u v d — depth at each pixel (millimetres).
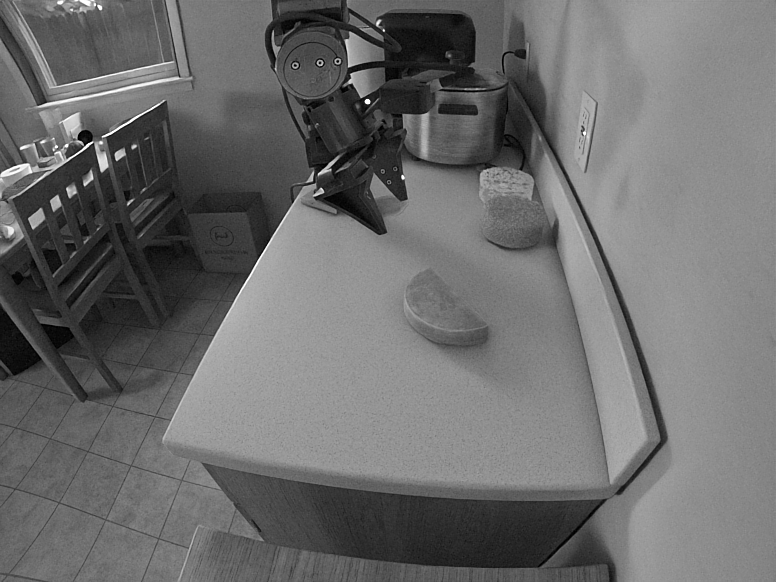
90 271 1464
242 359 522
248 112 1841
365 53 953
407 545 567
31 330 1255
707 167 271
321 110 408
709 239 273
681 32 287
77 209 1456
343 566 382
